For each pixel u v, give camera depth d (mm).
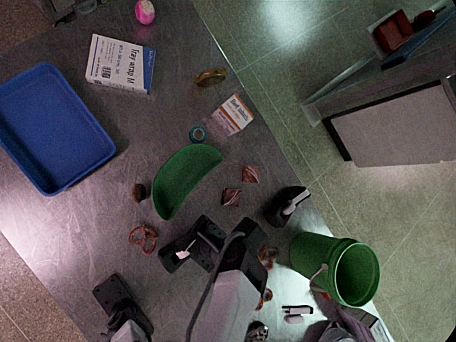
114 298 581
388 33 1706
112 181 610
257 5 1858
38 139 561
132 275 608
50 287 548
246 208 727
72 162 581
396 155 1586
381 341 695
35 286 1254
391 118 1474
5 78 550
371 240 2058
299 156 1875
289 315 747
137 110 644
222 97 729
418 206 2294
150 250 618
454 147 1275
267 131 772
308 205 802
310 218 801
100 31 628
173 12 699
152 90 661
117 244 602
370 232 2061
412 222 2249
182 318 640
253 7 1844
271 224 725
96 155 600
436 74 1115
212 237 525
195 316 324
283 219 710
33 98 563
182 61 696
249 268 376
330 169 1967
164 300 629
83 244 578
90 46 617
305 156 1894
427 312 2237
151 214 635
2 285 1207
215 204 696
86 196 588
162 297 628
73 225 574
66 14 1318
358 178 2062
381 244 2093
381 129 1569
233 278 350
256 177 721
